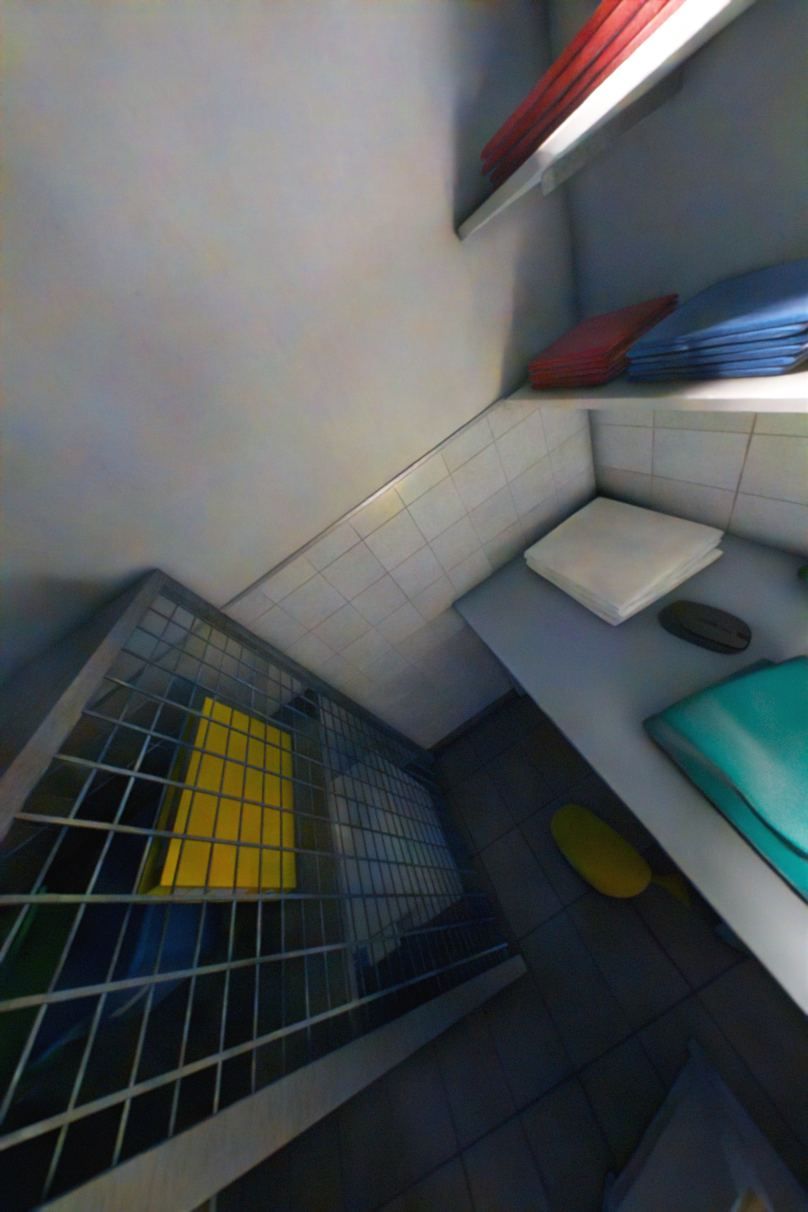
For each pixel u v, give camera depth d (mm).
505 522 830
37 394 420
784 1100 591
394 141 418
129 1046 512
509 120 361
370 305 498
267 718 600
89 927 516
